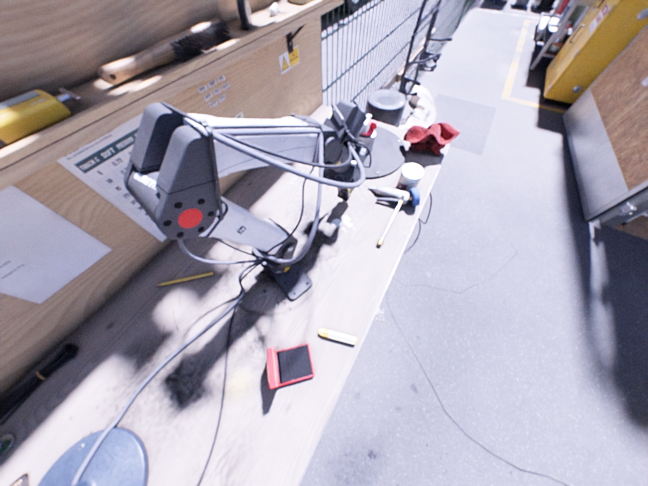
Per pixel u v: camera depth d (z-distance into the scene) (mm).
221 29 447
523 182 1957
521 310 1374
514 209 1797
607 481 982
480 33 3871
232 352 492
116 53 384
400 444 1049
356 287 571
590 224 1716
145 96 342
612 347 1264
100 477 371
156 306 546
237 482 386
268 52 655
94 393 454
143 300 554
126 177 251
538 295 1424
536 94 2761
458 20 3786
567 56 2465
